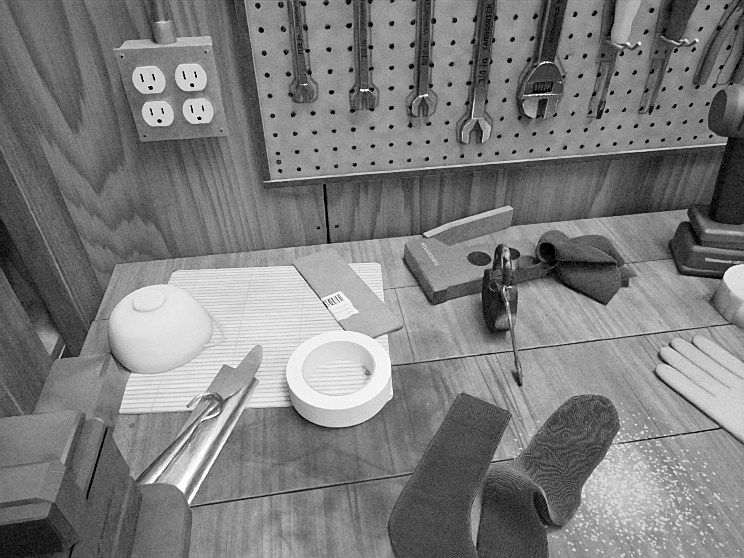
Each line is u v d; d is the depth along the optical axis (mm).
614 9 664
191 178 740
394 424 559
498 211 825
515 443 540
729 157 669
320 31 627
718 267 733
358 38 639
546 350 640
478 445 527
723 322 675
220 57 651
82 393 397
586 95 728
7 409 569
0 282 560
